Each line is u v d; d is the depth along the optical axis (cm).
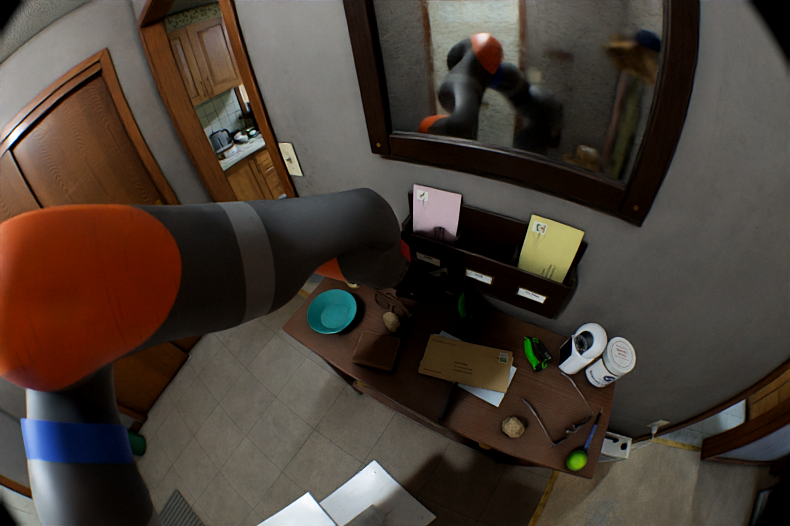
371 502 90.8
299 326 72.5
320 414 126.7
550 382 50.9
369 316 72.0
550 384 50.6
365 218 31.5
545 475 85.1
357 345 64.5
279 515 36.5
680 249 26.3
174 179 115.9
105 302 8.5
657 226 27.9
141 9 39.9
